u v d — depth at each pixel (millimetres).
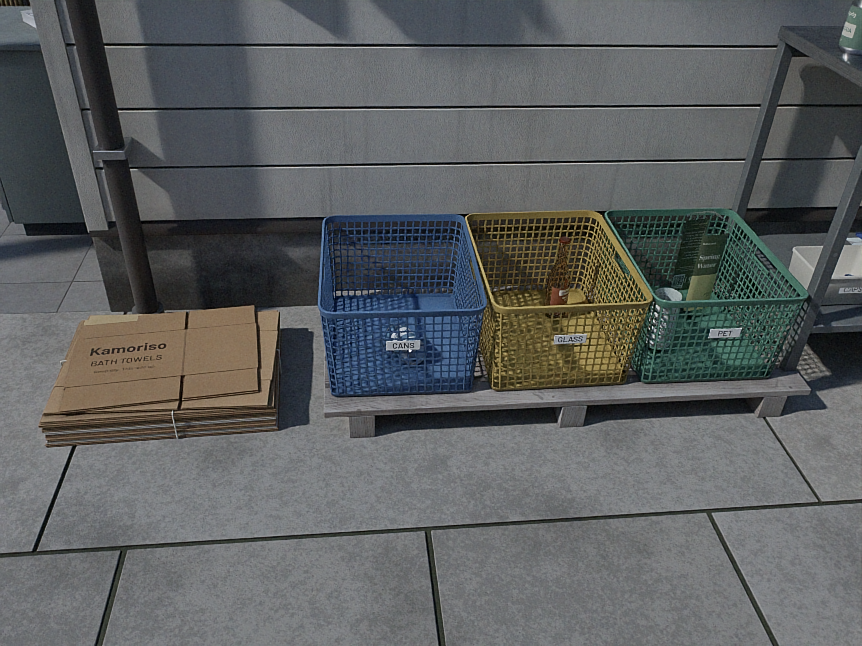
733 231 2159
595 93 1946
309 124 1915
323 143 1947
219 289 2170
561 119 1977
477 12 1802
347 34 1800
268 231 2067
